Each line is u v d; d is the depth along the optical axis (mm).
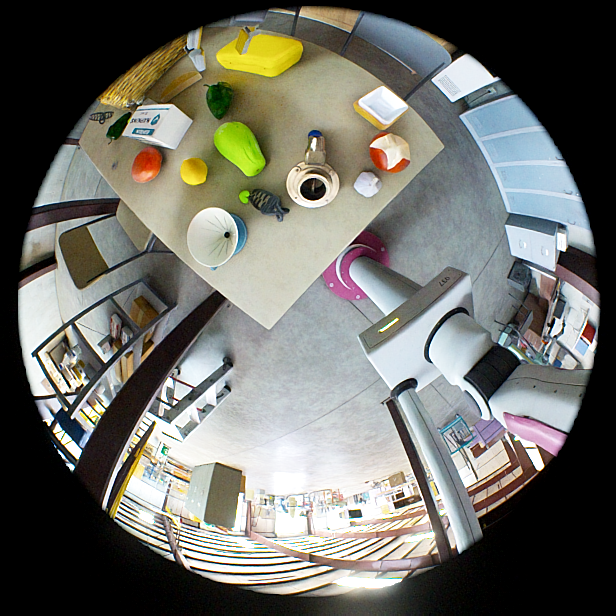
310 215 354
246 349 1391
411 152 286
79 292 993
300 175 264
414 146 277
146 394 324
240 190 320
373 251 985
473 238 1079
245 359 1435
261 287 413
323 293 1228
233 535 4266
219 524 1383
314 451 2436
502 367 156
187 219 331
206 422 1960
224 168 293
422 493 685
